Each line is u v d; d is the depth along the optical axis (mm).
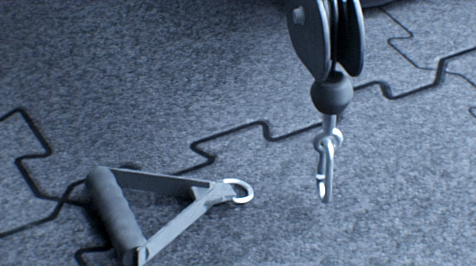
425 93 1364
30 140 1274
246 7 1505
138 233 1120
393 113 1331
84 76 1373
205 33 1454
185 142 1278
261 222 1178
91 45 1425
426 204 1207
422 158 1267
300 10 1087
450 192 1223
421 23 1486
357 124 1313
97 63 1395
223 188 1197
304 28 1091
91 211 1184
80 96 1341
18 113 1312
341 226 1176
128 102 1334
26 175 1227
